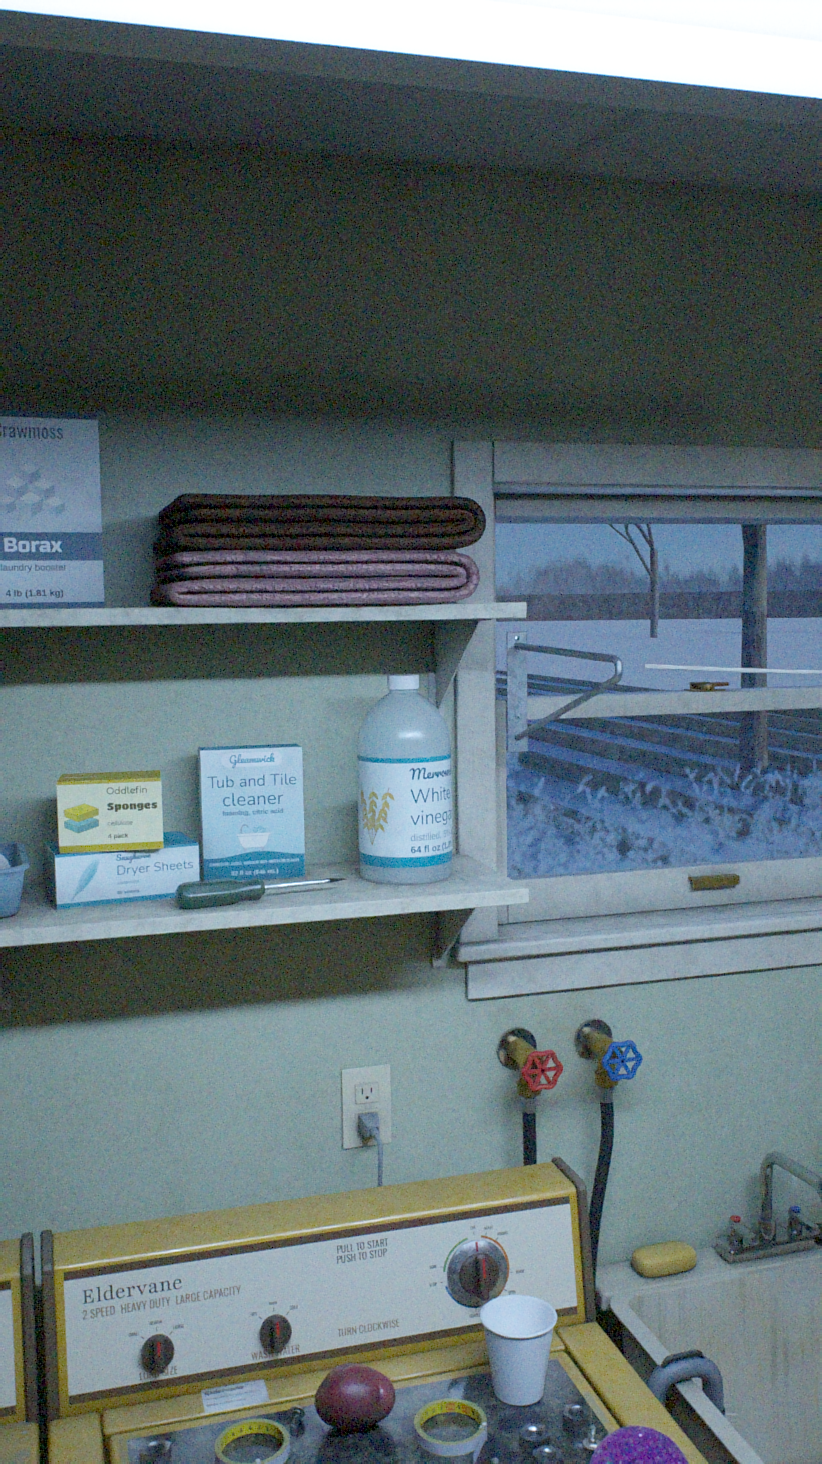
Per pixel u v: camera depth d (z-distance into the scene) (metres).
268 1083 1.781
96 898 1.532
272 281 1.691
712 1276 1.907
